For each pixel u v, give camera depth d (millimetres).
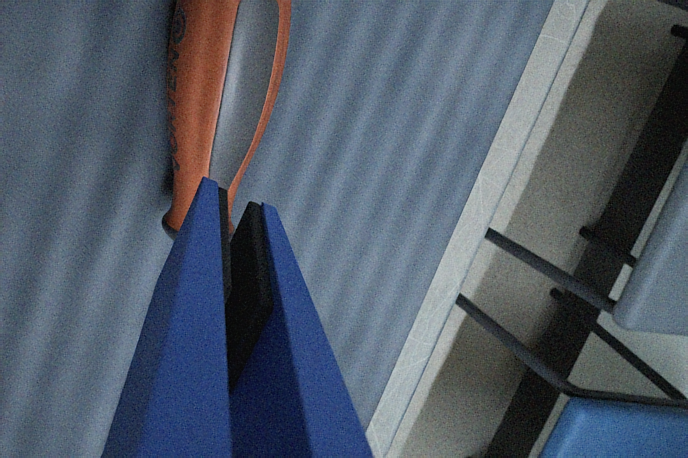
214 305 82
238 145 176
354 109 220
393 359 272
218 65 166
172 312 76
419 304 268
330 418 73
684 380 1496
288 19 174
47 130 178
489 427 1805
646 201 1615
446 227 259
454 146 246
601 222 1691
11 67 168
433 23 222
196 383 67
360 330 258
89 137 183
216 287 86
